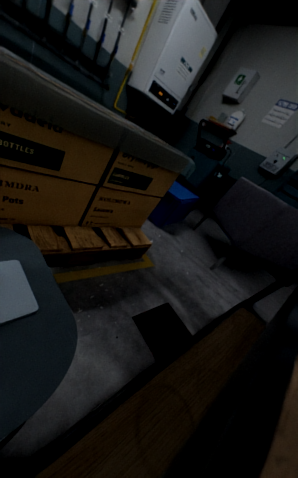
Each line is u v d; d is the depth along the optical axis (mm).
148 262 1184
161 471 322
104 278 911
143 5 2172
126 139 672
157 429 360
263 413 76
